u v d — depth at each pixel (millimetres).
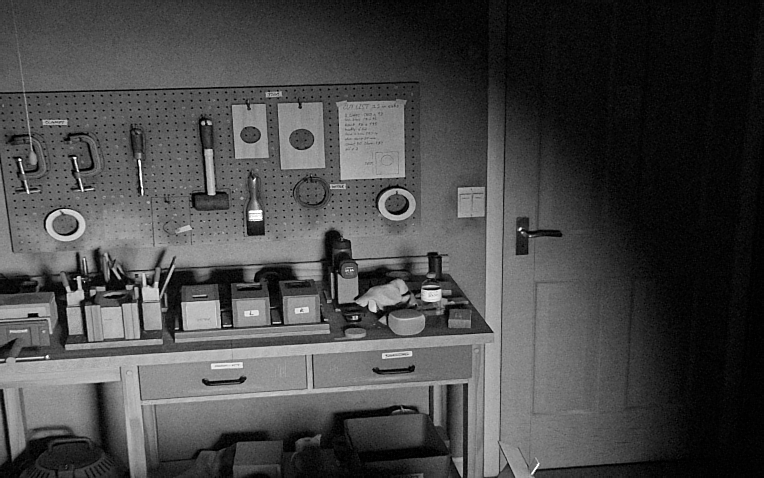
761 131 3795
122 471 3488
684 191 3848
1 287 3590
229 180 3584
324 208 3657
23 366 3047
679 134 3779
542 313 3927
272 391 3213
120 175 3532
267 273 3608
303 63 3524
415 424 3728
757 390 4132
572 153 3749
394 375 3238
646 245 3889
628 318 3970
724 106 3766
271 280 3601
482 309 3879
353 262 3335
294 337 3194
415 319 3181
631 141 3760
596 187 3803
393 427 3717
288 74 3529
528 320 3918
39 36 3392
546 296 3905
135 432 3191
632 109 3723
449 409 3985
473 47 3583
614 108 3713
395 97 3573
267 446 3521
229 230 3637
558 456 4110
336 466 3799
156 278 3201
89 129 3474
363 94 3555
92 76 3450
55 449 3489
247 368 3168
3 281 3585
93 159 3459
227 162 3565
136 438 3198
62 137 3470
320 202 3649
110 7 3393
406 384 3264
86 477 3389
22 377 3106
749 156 3820
